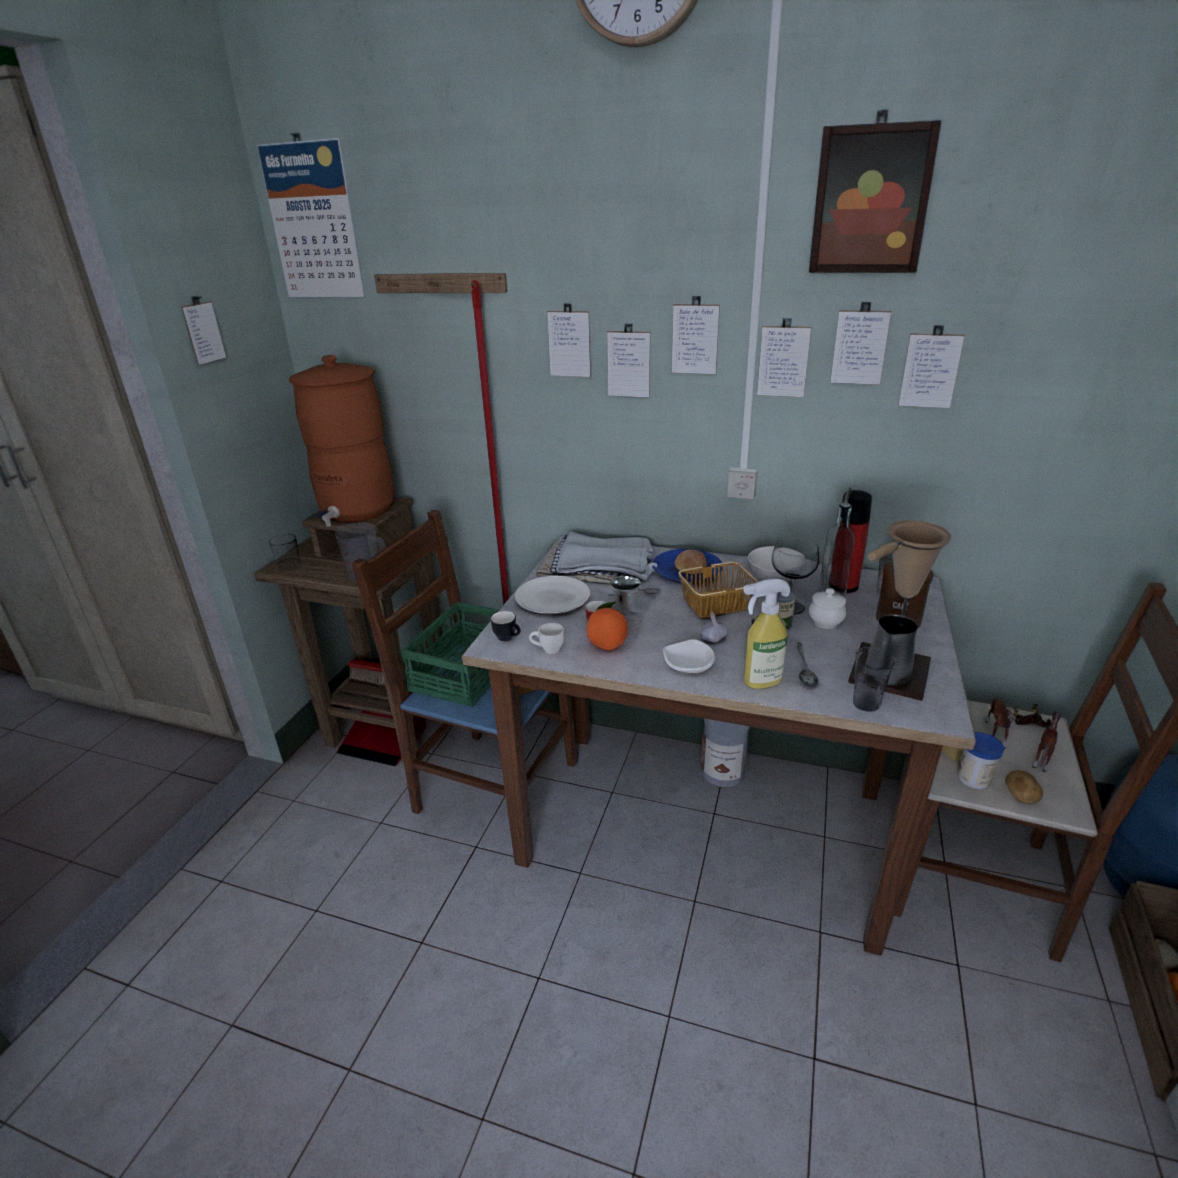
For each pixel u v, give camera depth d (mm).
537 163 1791
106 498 2144
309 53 1835
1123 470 1702
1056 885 1946
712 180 1689
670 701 1632
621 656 1658
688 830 2167
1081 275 1551
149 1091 1563
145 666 2486
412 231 1972
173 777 2444
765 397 1886
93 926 1936
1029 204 1522
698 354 1882
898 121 1526
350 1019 1694
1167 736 1408
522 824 1977
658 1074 1565
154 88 1719
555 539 2298
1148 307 1540
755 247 1728
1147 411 1630
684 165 1693
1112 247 1511
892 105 1517
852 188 1601
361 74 1820
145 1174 1424
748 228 1713
